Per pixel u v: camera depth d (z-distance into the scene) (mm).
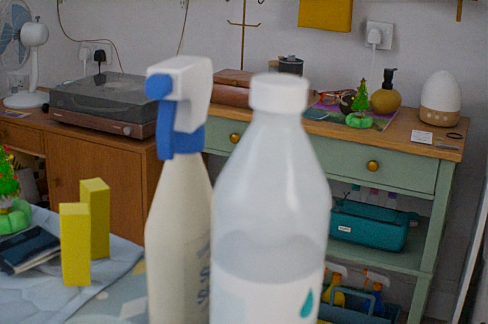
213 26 1997
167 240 447
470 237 1771
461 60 1660
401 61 1748
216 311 364
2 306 530
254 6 1907
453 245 1853
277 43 1914
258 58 1962
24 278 585
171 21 2065
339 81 1861
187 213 451
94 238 623
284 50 1911
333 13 1690
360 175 1487
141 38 2145
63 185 1943
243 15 1807
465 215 1803
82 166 1871
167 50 2110
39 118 1973
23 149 1993
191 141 447
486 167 1621
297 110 322
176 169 450
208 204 478
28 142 1958
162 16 2075
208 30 2011
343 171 1505
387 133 1462
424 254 1470
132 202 1818
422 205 1862
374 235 1582
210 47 2029
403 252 1587
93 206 607
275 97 316
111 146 1789
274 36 1911
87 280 581
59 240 632
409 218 1615
